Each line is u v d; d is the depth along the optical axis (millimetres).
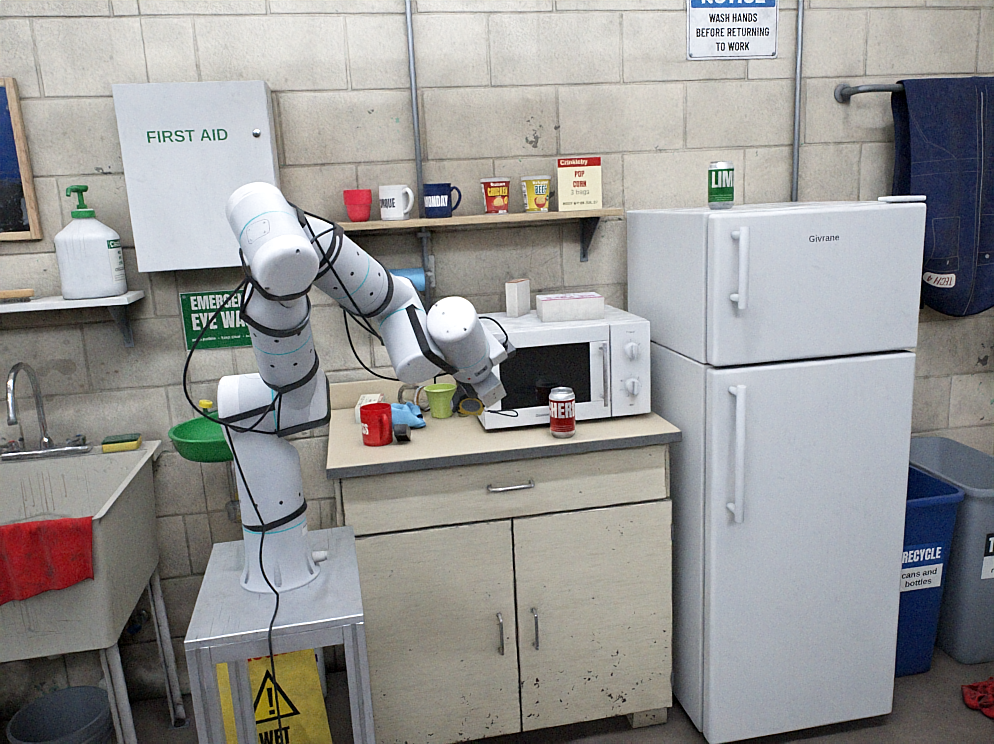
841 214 1849
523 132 2338
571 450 1964
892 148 2563
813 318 1891
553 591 2071
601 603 2105
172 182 2051
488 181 2216
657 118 2403
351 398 2386
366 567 1962
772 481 1963
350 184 2278
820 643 2091
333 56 2200
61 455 2198
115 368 2264
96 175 2155
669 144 2426
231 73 2162
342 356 2376
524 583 2051
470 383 1662
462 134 2307
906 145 2509
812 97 2478
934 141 2431
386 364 2405
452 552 1996
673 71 2382
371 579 1971
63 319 2212
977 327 2760
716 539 1968
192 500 2382
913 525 2270
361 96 2235
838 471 1992
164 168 2040
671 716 2285
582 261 2448
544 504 2015
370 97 2240
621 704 2181
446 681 2068
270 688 1982
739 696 2078
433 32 2235
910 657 2394
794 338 1893
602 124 2376
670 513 2087
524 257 2416
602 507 2057
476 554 2009
